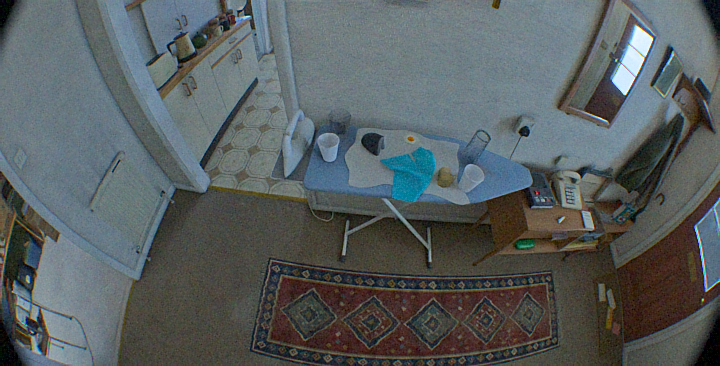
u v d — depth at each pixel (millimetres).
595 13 436
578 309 1198
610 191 1226
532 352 1069
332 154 870
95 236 872
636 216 1189
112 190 1022
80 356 564
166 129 1246
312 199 1628
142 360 868
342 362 1128
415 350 1175
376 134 930
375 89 926
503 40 669
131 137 1210
